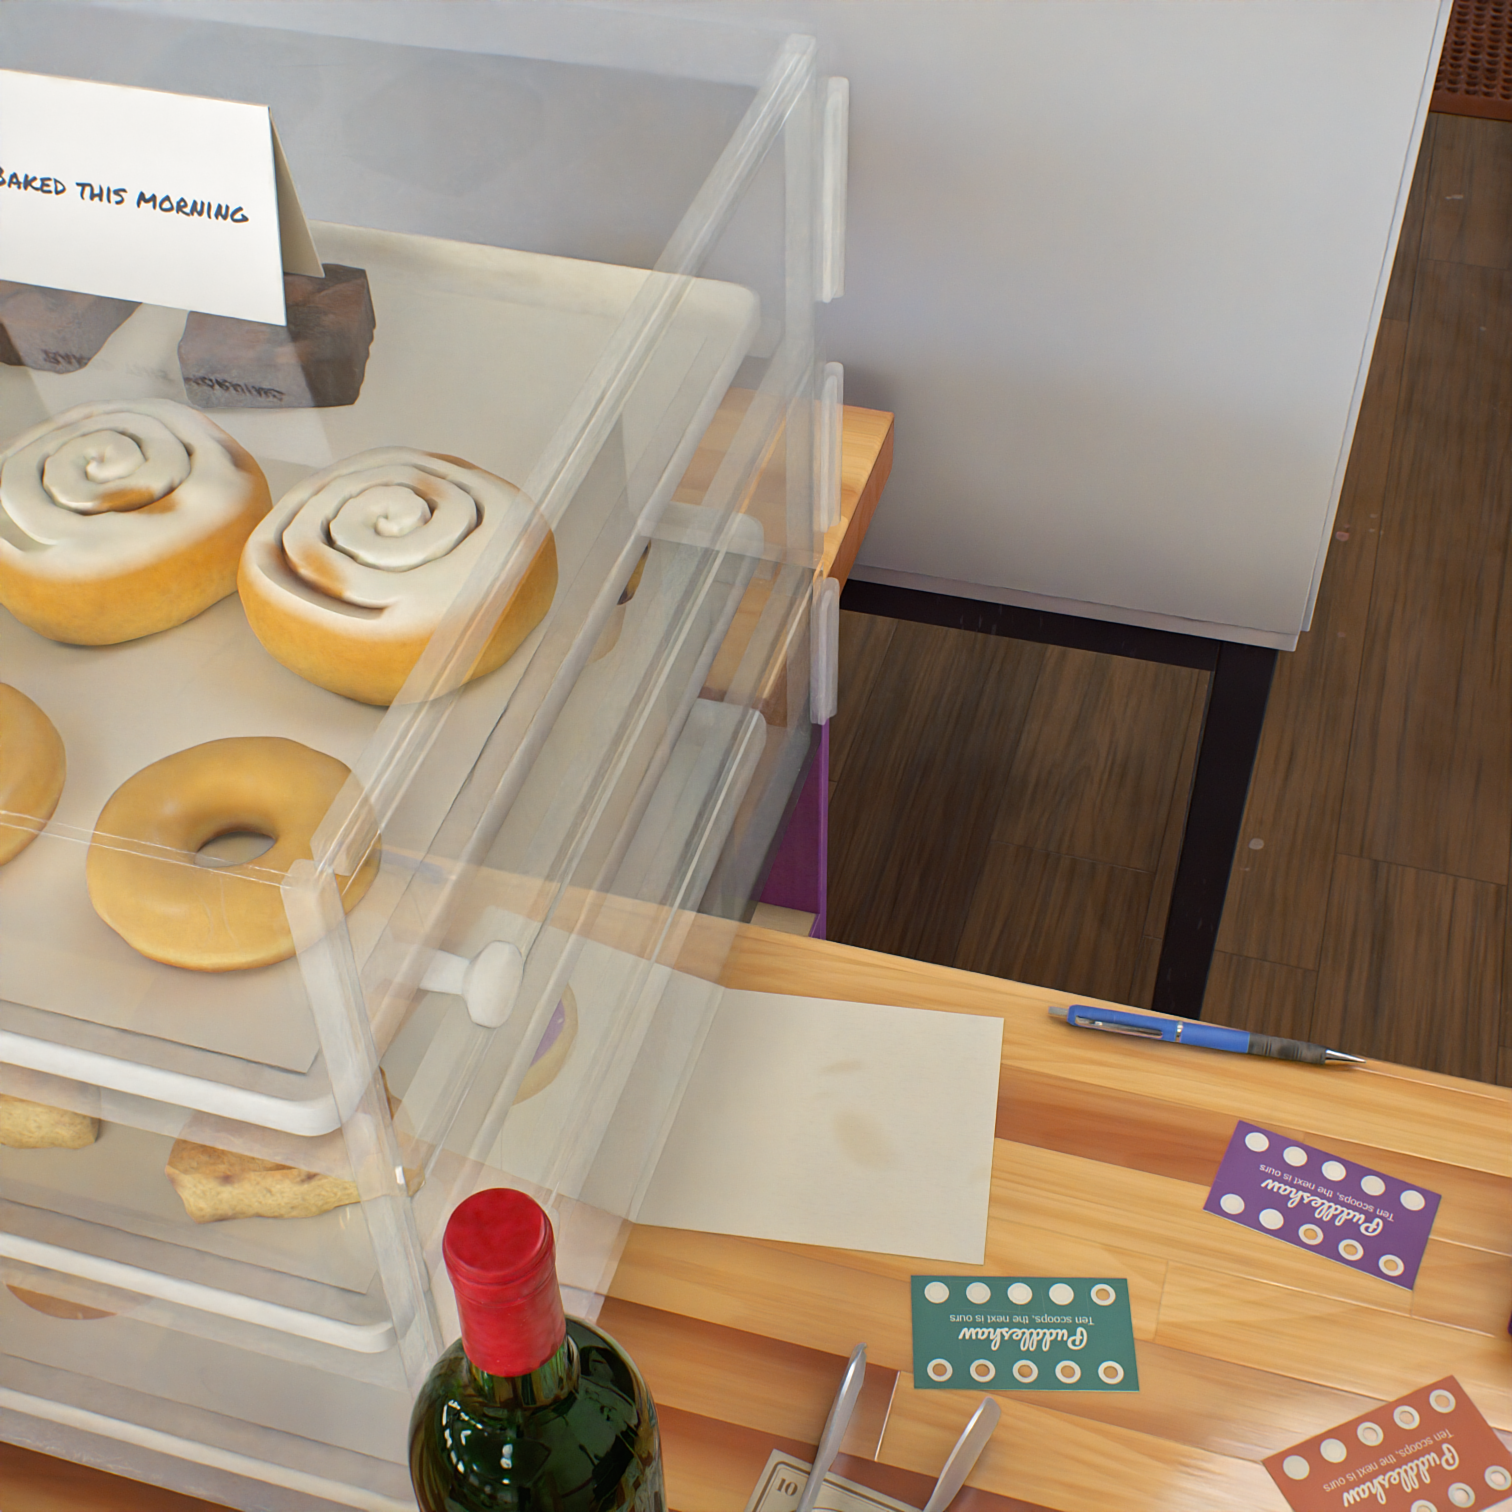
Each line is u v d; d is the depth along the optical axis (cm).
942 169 125.0
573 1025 94.9
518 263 93.1
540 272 93.1
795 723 145.6
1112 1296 87.7
